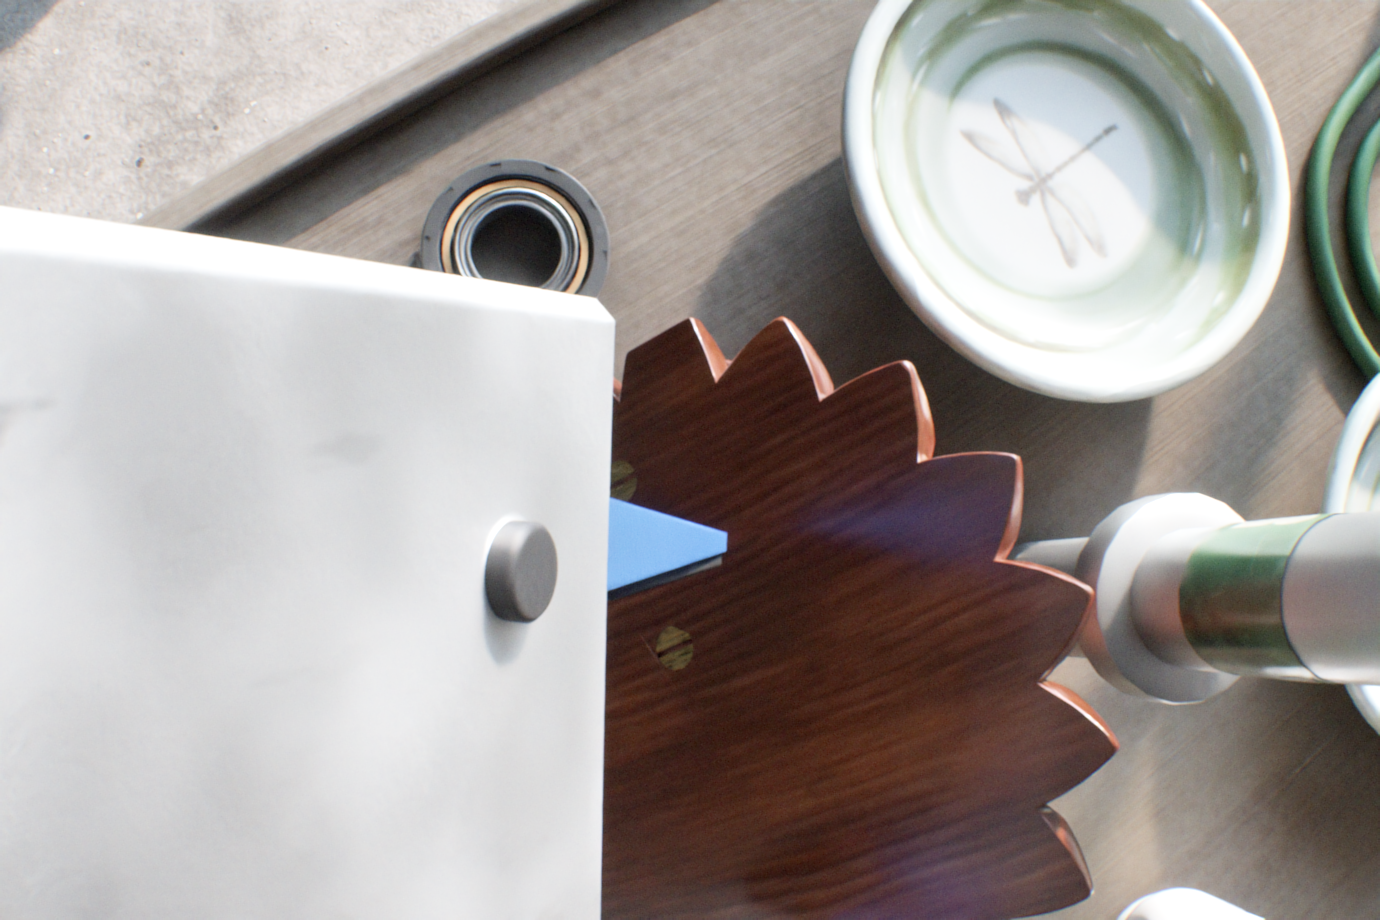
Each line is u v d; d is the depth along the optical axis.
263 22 1.095
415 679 0.067
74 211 1.047
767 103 0.250
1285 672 0.154
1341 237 0.271
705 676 0.191
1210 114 0.252
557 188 0.235
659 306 0.242
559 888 0.083
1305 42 0.276
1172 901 0.197
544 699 0.080
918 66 0.244
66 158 1.051
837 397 0.184
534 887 0.079
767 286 0.246
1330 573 0.139
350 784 0.061
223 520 0.053
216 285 0.052
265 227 0.231
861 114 0.228
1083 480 0.252
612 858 0.197
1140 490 0.254
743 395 0.192
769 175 0.249
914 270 0.227
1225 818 0.249
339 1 1.109
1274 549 0.153
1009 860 0.164
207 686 0.052
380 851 0.064
